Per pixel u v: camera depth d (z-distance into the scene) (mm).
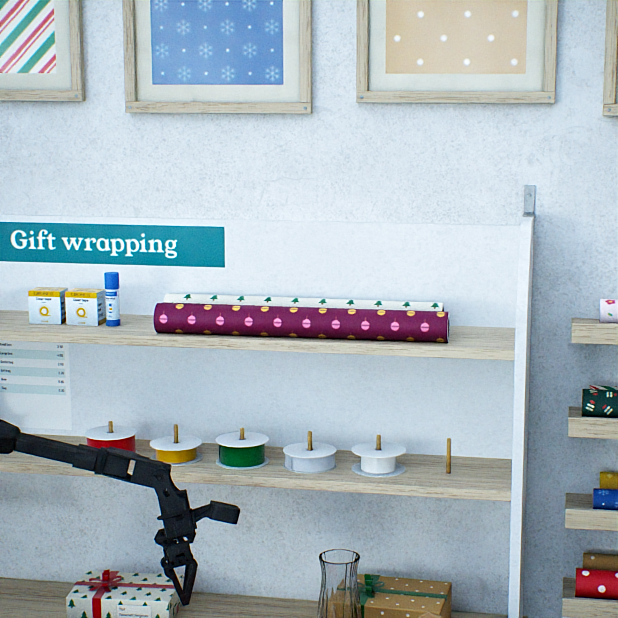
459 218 2340
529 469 2399
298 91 2342
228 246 2414
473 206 2331
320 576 2511
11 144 2467
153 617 2397
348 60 2325
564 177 2293
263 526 2514
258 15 2330
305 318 2234
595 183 2286
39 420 2545
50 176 2464
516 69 2266
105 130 2429
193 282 2438
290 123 2364
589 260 2311
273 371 2441
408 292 2368
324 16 2319
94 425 2526
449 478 2278
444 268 2348
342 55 2325
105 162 2440
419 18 2280
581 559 2412
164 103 2382
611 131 2265
